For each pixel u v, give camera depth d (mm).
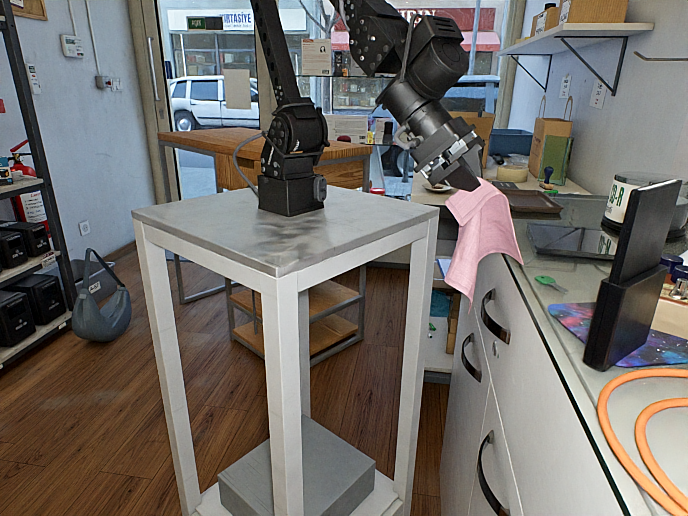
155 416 1747
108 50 3029
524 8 2821
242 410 1788
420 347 1002
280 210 831
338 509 1064
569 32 1283
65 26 2652
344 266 712
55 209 2142
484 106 6107
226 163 1871
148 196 3611
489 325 667
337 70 2840
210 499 1154
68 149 2746
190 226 760
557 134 1663
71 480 1461
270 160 816
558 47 1765
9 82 2319
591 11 1283
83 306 2087
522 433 532
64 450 1579
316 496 1051
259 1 773
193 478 1100
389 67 575
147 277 885
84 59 2821
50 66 2567
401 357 2154
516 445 555
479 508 758
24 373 1988
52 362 2069
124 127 3253
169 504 1385
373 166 4503
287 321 639
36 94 2487
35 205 2340
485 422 761
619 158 1348
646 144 1194
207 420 1732
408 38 514
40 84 2509
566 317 497
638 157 1232
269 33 774
